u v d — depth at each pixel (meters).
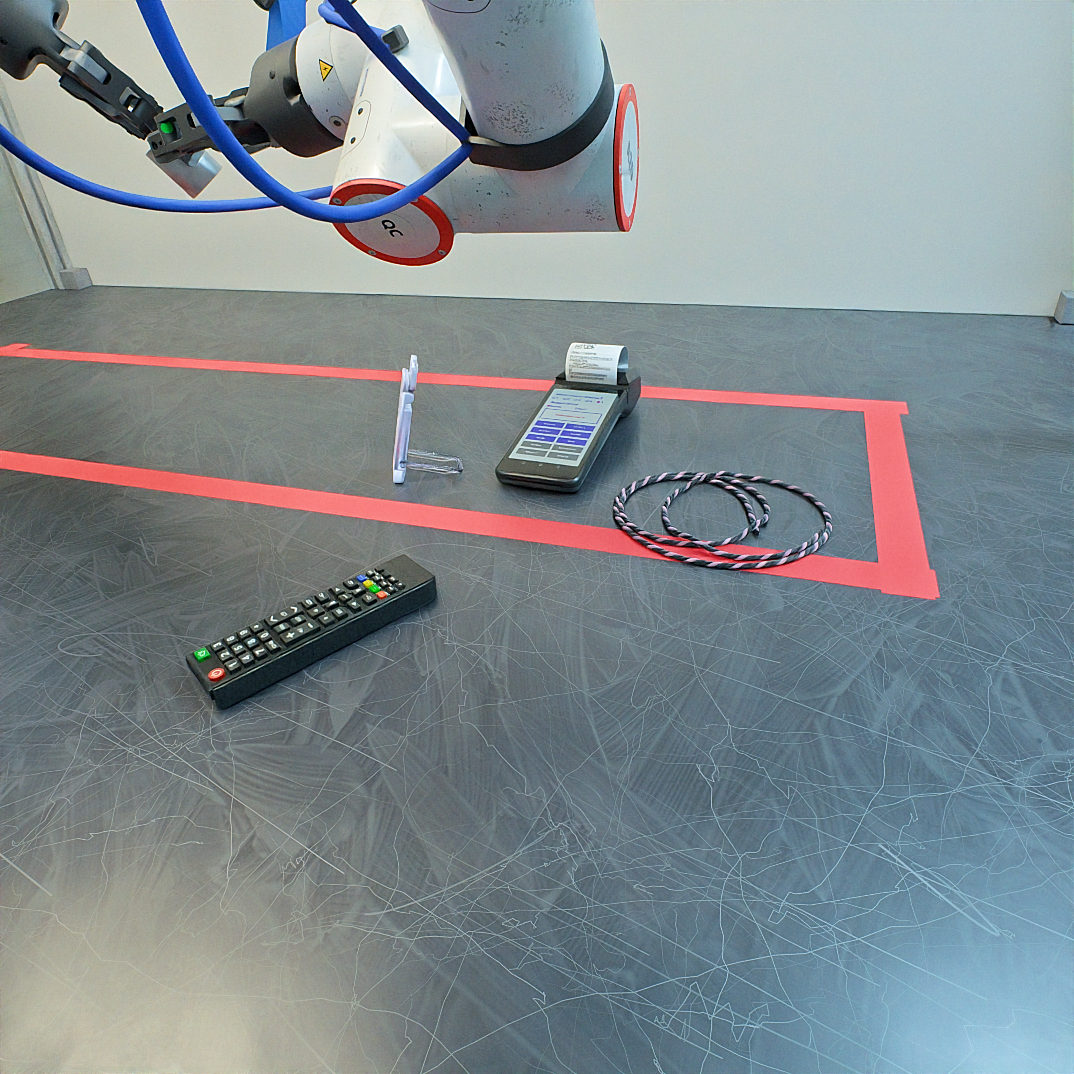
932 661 0.451
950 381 0.832
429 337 1.087
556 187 0.416
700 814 0.368
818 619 0.491
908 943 0.309
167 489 0.708
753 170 1.037
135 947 0.325
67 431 0.849
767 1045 0.280
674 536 0.588
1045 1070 0.268
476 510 0.641
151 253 1.446
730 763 0.393
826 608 0.500
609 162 0.408
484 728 0.424
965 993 0.291
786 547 0.566
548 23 0.320
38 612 0.546
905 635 0.473
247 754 0.417
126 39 1.235
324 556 0.591
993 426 0.727
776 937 0.314
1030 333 0.957
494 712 0.435
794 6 0.929
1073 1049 0.273
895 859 0.341
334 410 0.860
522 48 0.326
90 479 0.736
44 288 2.079
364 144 0.436
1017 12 0.865
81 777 0.410
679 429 0.762
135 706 0.456
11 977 0.317
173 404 0.906
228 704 0.447
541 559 0.570
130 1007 0.304
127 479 0.731
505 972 0.308
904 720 0.412
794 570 0.539
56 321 1.292
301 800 0.388
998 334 0.960
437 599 0.533
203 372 1.006
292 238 1.328
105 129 1.337
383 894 0.340
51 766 0.418
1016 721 0.407
